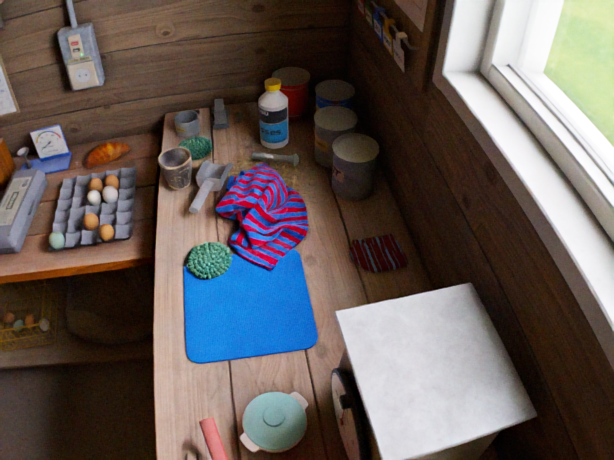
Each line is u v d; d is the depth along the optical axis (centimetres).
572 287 53.2
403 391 58.6
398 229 112.7
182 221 113.5
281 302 97.7
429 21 80.8
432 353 62.3
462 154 80.4
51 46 121.2
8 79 120.0
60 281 183.3
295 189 121.4
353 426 63.5
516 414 55.8
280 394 79.6
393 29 99.6
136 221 124.3
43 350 161.0
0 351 158.8
